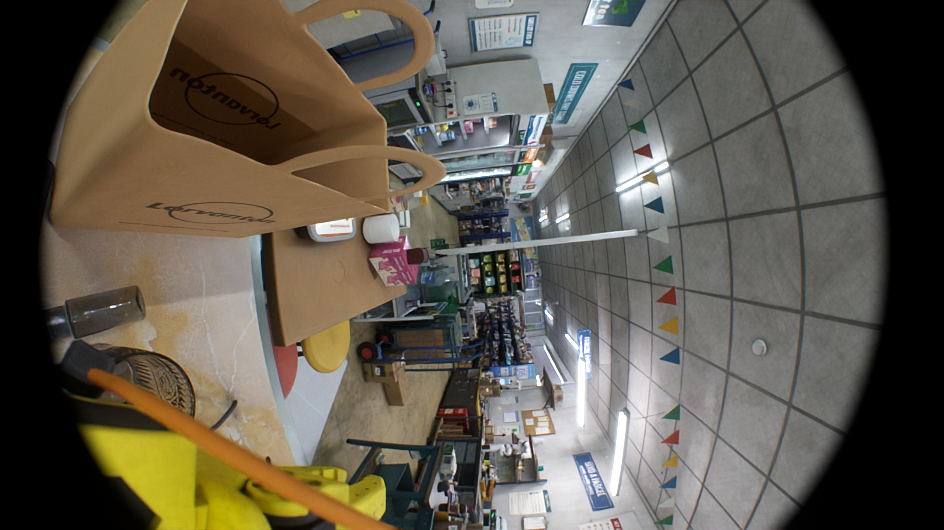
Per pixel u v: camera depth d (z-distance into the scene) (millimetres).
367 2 130
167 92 140
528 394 5859
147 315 172
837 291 639
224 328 273
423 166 160
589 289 4867
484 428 3861
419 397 3570
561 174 5943
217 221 206
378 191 298
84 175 62
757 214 1183
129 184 85
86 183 64
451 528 1025
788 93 766
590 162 4102
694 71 1454
